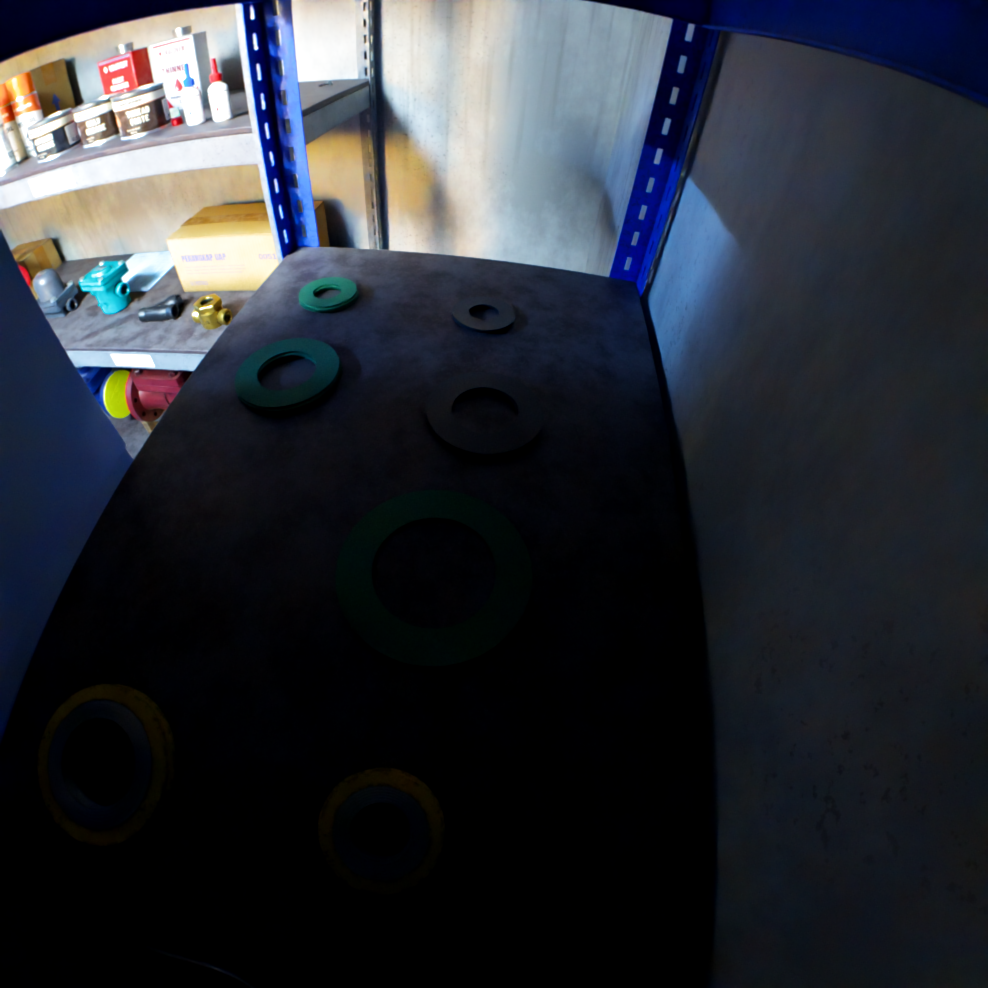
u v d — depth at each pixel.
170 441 0.390
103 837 0.199
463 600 0.327
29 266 1.061
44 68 0.604
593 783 0.261
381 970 0.190
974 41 0.069
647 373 0.486
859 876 0.129
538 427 0.418
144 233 1.165
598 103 0.837
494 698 0.289
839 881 0.138
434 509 0.366
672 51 0.360
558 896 0.221
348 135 0.947
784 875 0.174
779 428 0.267
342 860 0.216
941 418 0.141
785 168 0.253
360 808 0.234
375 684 0.289
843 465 0.203
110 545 0.325
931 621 0.135
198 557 0.328
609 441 0.423
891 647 0.154
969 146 0.103
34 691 0.250
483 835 0.240
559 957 0.200
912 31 0.098
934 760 0.116
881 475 0.175
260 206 1.029
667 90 0.397
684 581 0.346
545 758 0.269
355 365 0.461
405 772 0.256
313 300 0.514
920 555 0.147
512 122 0.900
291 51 0.390
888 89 0.140
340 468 0.385
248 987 0.168
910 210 0.147
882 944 0.100
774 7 0.202
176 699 0.267
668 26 0.491
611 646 0.314
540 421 0.423
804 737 0.196
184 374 1.186
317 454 0.392
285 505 0.361
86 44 0.656
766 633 0.252
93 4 0.162
